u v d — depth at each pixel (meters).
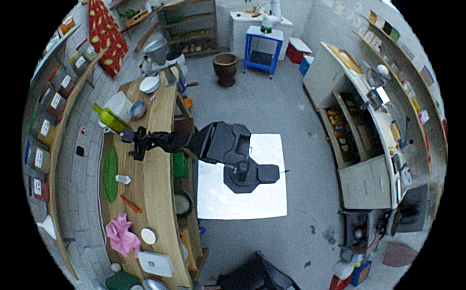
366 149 0.979
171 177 0.565
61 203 0.176
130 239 0.391
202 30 1.728
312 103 1.767
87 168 0.448
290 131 1.608
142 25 0.852
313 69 1.433
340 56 0.940
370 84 0.758
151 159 0.572
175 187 1.126
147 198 0.508
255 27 1.328
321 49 1.122
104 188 0.502
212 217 0.619
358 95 1.152
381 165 0.660
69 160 0.305
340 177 1.265
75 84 0.260
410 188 0.408
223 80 1.721
